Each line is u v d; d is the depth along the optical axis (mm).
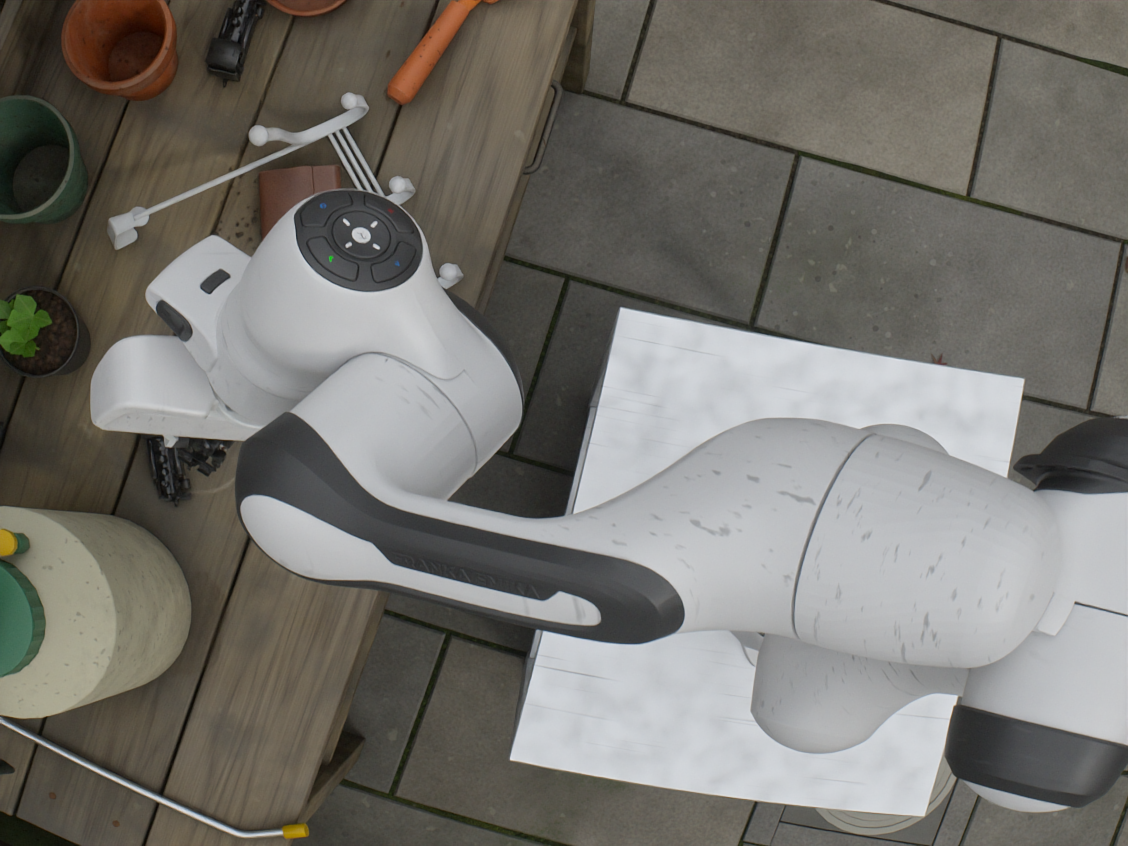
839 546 565
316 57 1411
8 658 893
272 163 1372
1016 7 2283
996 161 2186
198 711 1170
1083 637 550
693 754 1152
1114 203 2144
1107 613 552
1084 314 2079
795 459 604
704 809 1826
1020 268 2116
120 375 844
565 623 617
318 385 791
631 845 1810
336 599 1209
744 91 2257
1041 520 550
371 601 1207
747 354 1298
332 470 671
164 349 861
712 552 590
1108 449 596
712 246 2166
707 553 590
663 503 611
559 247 2179
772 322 2114
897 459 589
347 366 749
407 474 694
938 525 551
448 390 730
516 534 625
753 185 2199
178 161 1377
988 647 532
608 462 1268
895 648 552
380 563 657
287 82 1402
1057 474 609
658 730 1164
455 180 1356
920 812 1108
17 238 1354
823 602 564
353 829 1841
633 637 601
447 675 1934
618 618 596
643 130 2242
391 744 1895
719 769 1144
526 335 2131
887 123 2222
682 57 2284
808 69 2265
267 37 1421
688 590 592
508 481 2045
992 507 553
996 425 1253
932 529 551
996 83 2236
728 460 619
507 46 1404
